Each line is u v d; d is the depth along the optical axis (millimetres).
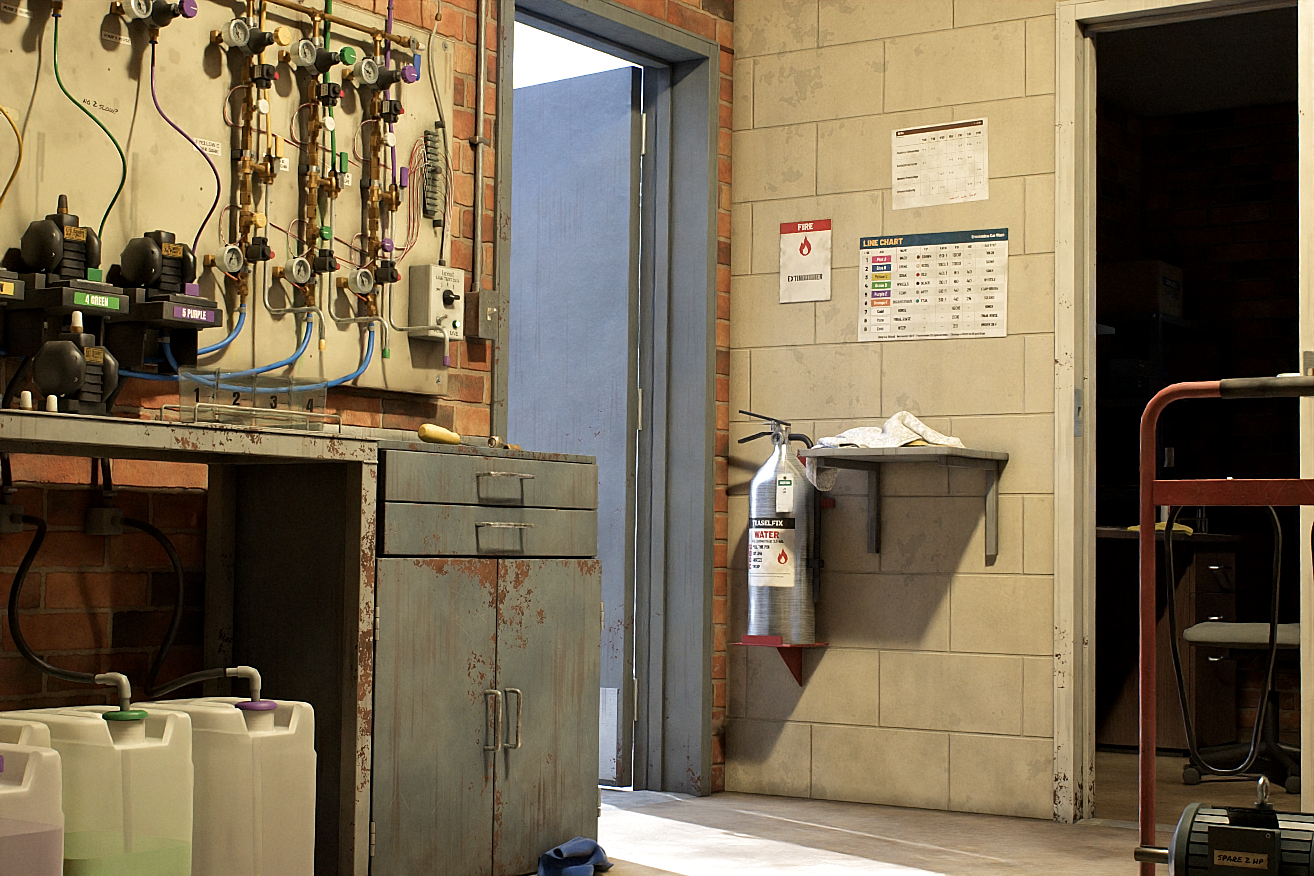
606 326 5807
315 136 4296
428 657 3961
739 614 5724
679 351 5713
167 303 3789
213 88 4113
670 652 5677
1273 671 6154
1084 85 5296
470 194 4850
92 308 3644
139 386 3998
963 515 5365
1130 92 7998
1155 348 7541
